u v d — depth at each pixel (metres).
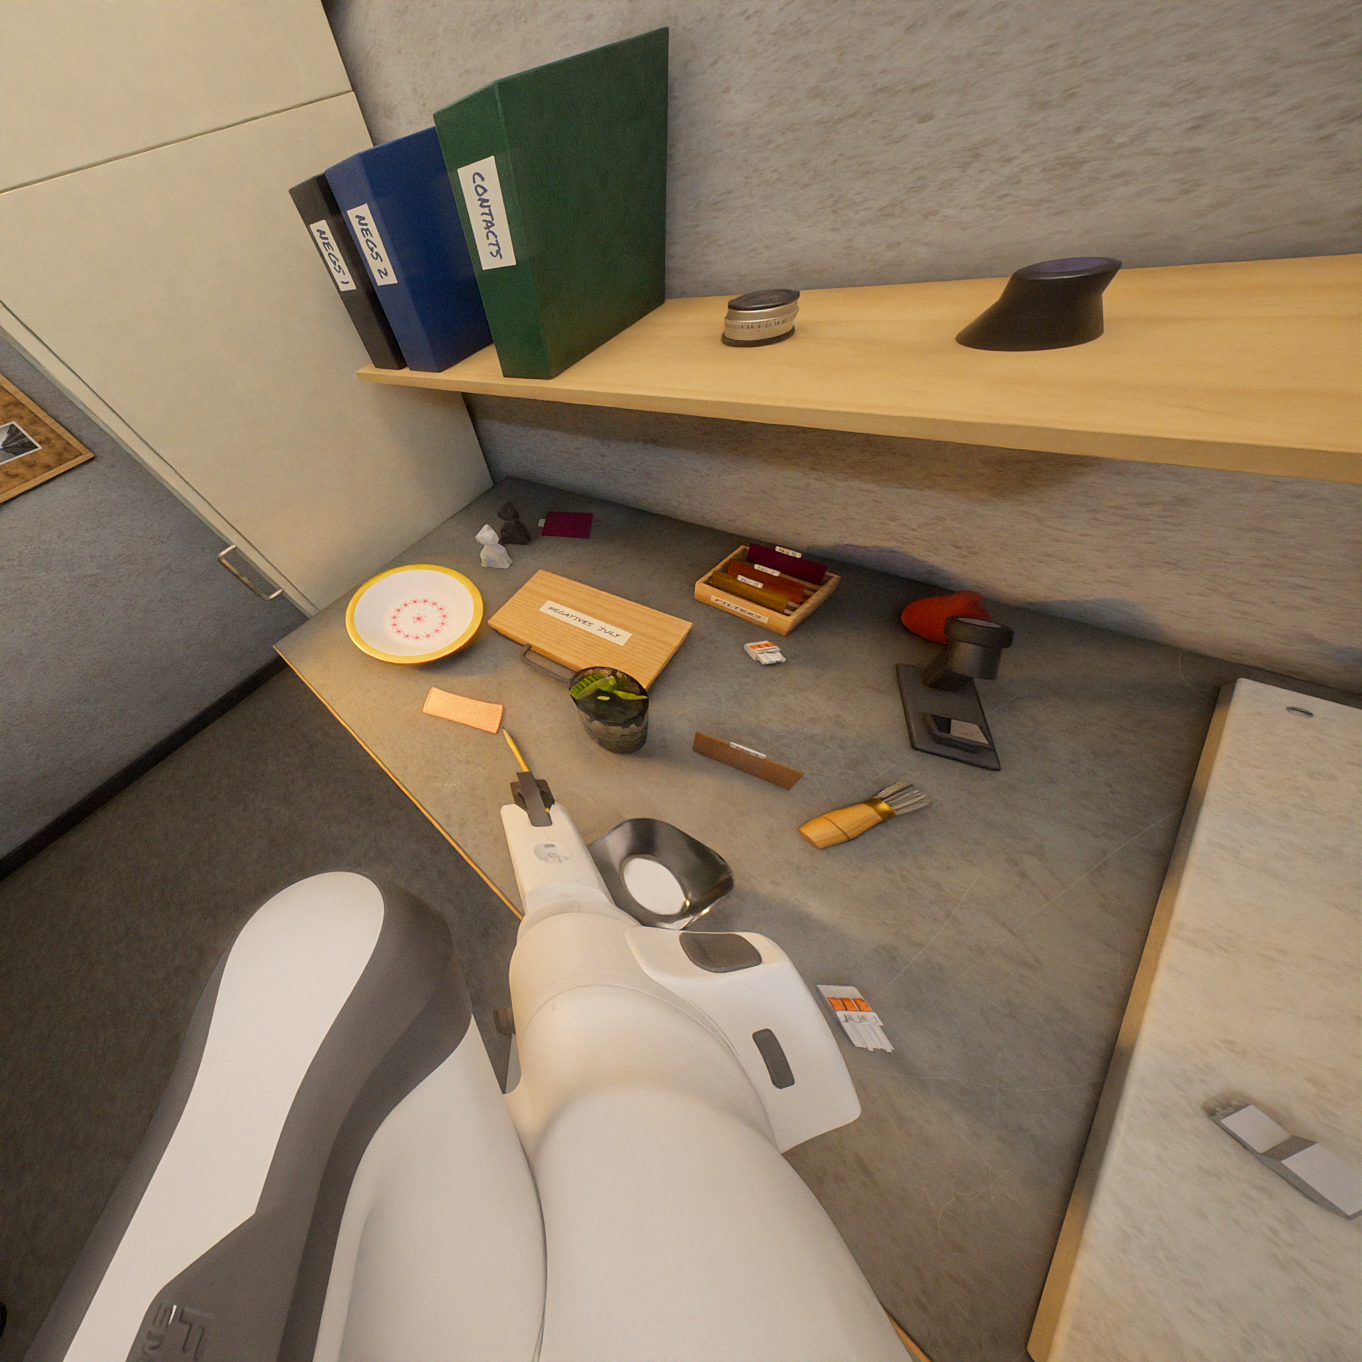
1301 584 0.356
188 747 1.605
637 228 0.422
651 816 0.457
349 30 0.527
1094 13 0.252
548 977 0.211
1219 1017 0.279
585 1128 0.153
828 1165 0.291
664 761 0.491
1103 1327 0.227
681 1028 0.183
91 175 0.456
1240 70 0.239
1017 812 0.384
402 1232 0.125
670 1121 0.148
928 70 0.299
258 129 0.519
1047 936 0.332
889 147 0.332
